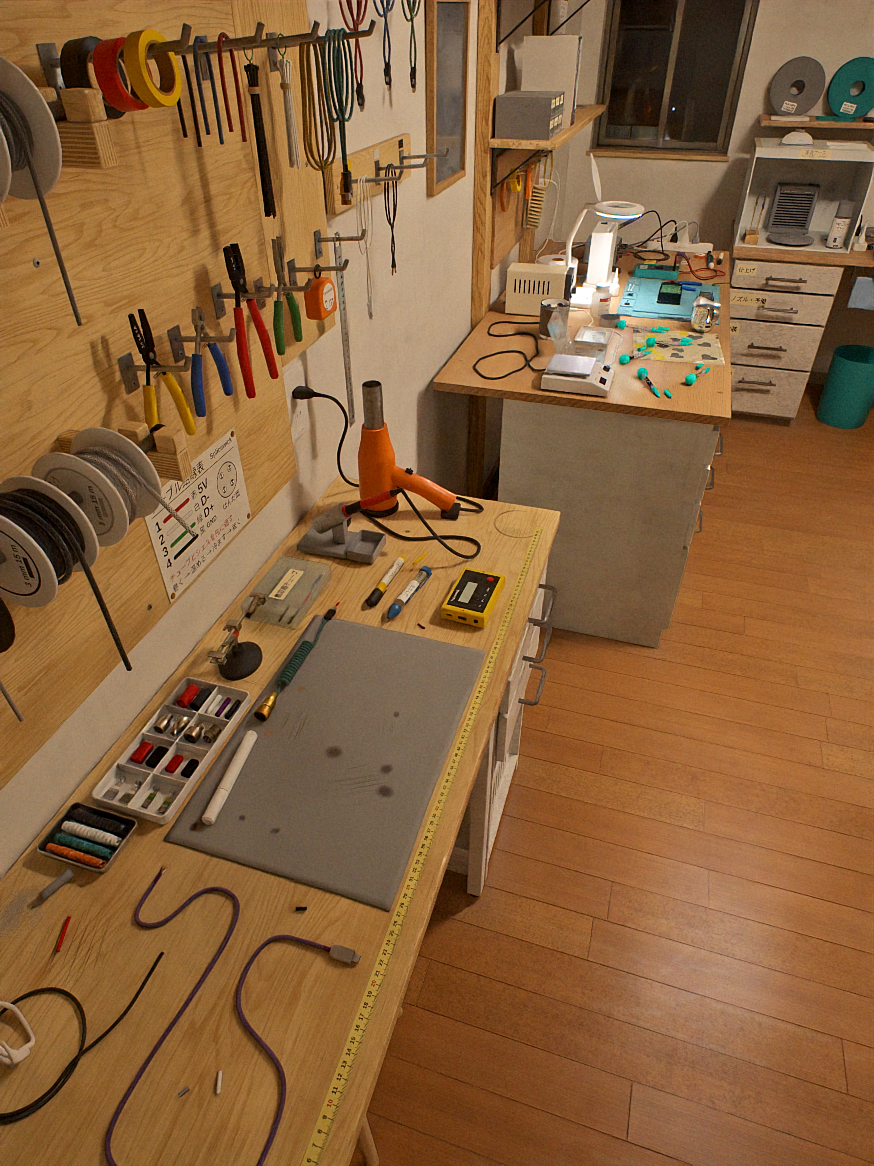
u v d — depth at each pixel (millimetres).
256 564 1189
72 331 693
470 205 1979
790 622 2191
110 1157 577
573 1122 1208
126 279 748
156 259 786
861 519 2631
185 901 743
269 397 1071
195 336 829
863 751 1808
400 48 1359
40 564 525
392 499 1306
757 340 3006
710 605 2256
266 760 885
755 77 2967
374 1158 1143
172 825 817
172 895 752
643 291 2356
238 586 1146
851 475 2881
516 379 1804
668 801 1697
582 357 1784
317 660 1021
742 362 3075
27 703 724
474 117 1870
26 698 722
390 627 1078
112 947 710
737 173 3178
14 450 654
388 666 1011
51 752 812
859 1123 1204
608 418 1734
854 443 3093
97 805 838
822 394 3229
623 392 1739
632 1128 1201
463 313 2111
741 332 3006
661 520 1854
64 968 695
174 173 788
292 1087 617
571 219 3488
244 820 819
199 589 1040
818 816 1663
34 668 725
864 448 3057
